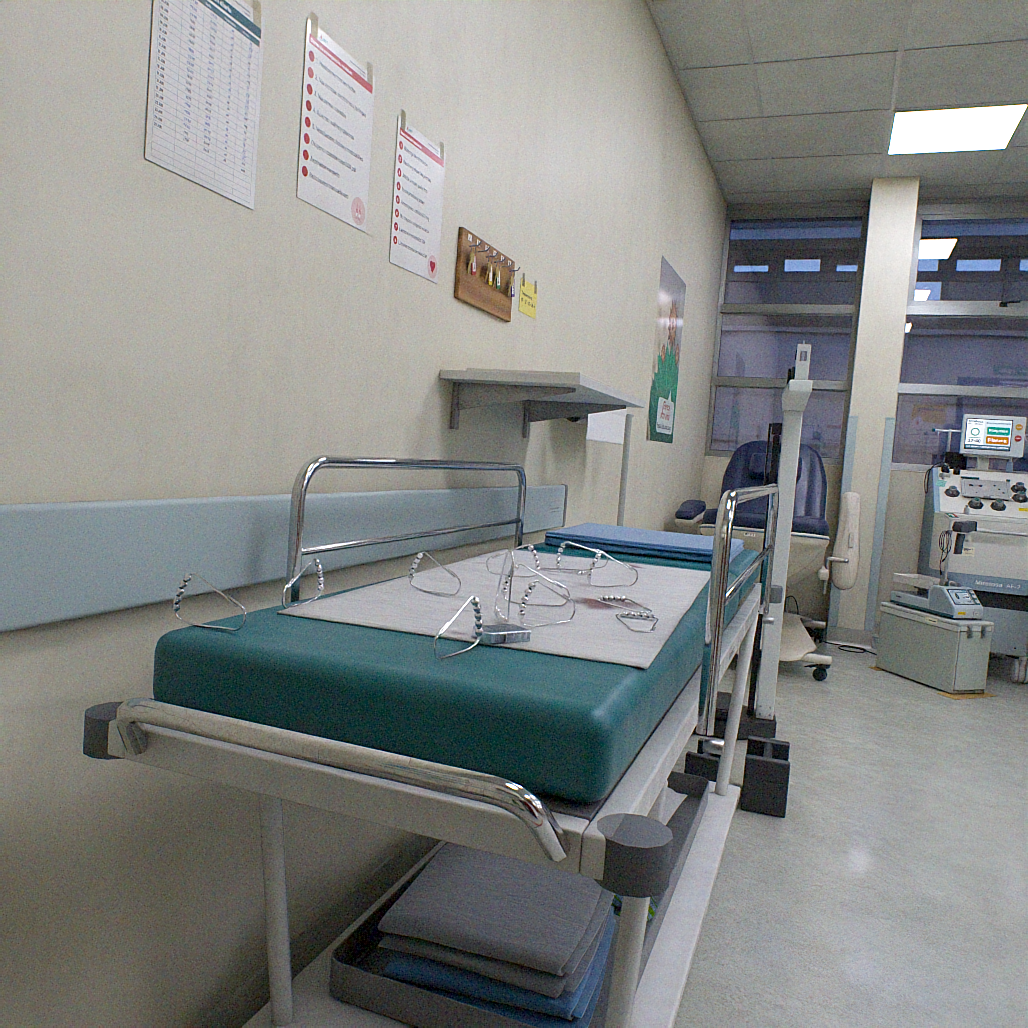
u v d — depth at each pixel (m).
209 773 0.891
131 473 1.102
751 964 1.775
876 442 5.135
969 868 2.297
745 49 3.653
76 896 1.082
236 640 0.945
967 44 3.474
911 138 4.438
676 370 4.648
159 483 1.150
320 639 0.977
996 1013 1.672
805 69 3.791
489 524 2.014
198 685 0.937
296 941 1.573
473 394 1.980
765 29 3.475
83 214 0.997
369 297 1.608
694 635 1.258
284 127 1.327
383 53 1.575
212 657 0.931
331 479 1.544
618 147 3.138
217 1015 1.371
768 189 5.452
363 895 1.802
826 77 3.853
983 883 2.216
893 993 1.712
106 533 1.040
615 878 0.734
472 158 1.975
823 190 5.373
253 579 1.318
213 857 1.330
